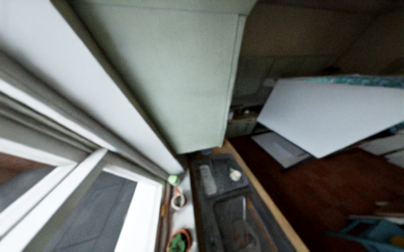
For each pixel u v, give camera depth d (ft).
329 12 4.356
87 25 0.531
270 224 1.973
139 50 0.655
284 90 3.801
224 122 1.488
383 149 5.425
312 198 4.050
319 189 4.330
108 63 0.651
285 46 4.995
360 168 5.116
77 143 0.808
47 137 0.671
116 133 0.960
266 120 5.063
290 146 5.555
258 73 4.735
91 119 0.777
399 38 4.606
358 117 2.314
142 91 0.857
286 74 5.150
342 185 4.437
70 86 0.599
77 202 0.622
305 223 3.419
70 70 0.546
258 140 6.519
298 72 5.240
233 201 2.589
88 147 0.883
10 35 0.420
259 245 1.822
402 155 5.199
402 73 5.117
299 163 4.013
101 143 0.850
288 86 3.625
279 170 5.193
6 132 0.528
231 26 0.676
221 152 3.578
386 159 5.528
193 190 2.488
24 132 0.584
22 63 0.486
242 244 1.946
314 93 2.968
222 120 1.432
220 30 0.678
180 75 0.834
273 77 5.094
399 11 4.475
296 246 1.657
